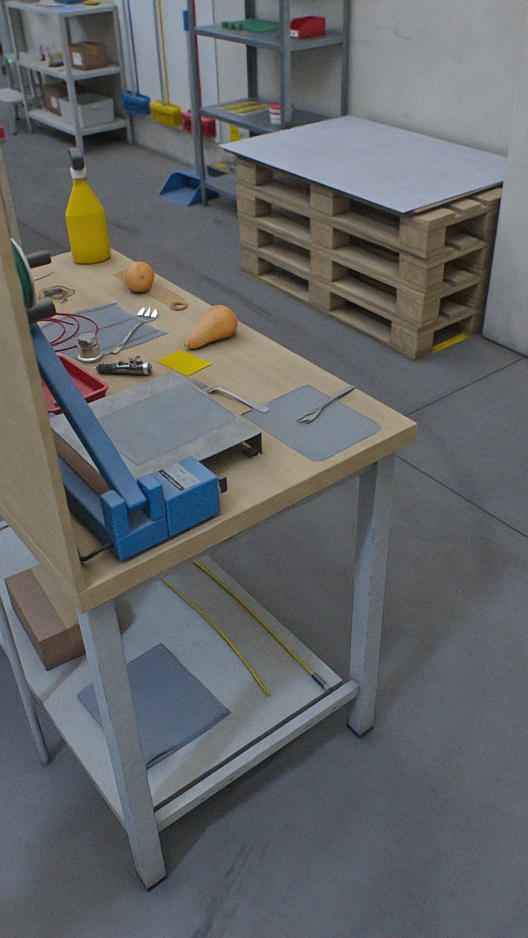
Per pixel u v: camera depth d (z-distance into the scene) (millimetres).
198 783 1632
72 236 1989
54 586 1951
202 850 1708
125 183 5329
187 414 1366
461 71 3604
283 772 1848
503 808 1760
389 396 3119
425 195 3152
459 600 2255
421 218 3011
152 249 4396
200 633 1950
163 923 1593
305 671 1848
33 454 1011
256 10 4497
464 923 1574
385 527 1557
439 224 3029
